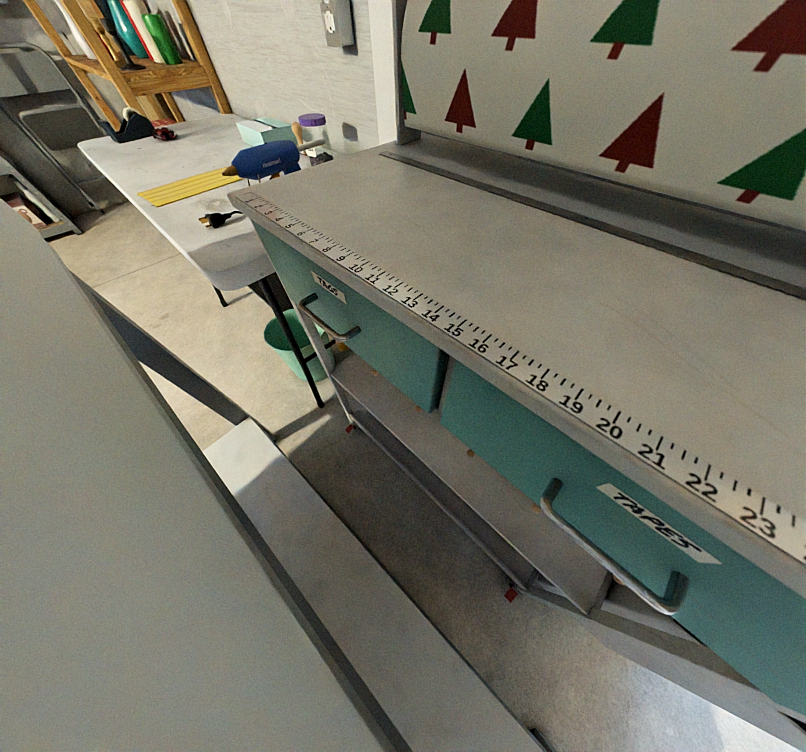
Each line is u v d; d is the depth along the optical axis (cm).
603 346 19.8
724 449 15.2
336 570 63.7
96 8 168.3
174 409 115.4
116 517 10.2
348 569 63.8
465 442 32.0
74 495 9.5
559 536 49.8
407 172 39.7
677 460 14.7
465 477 56.0
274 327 109.8
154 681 7.1
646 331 20.6
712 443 15.4
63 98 186.4
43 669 5.6
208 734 7.1
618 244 27.9
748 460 14.9
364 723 12.5
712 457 15.0
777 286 23.5
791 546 12.4
